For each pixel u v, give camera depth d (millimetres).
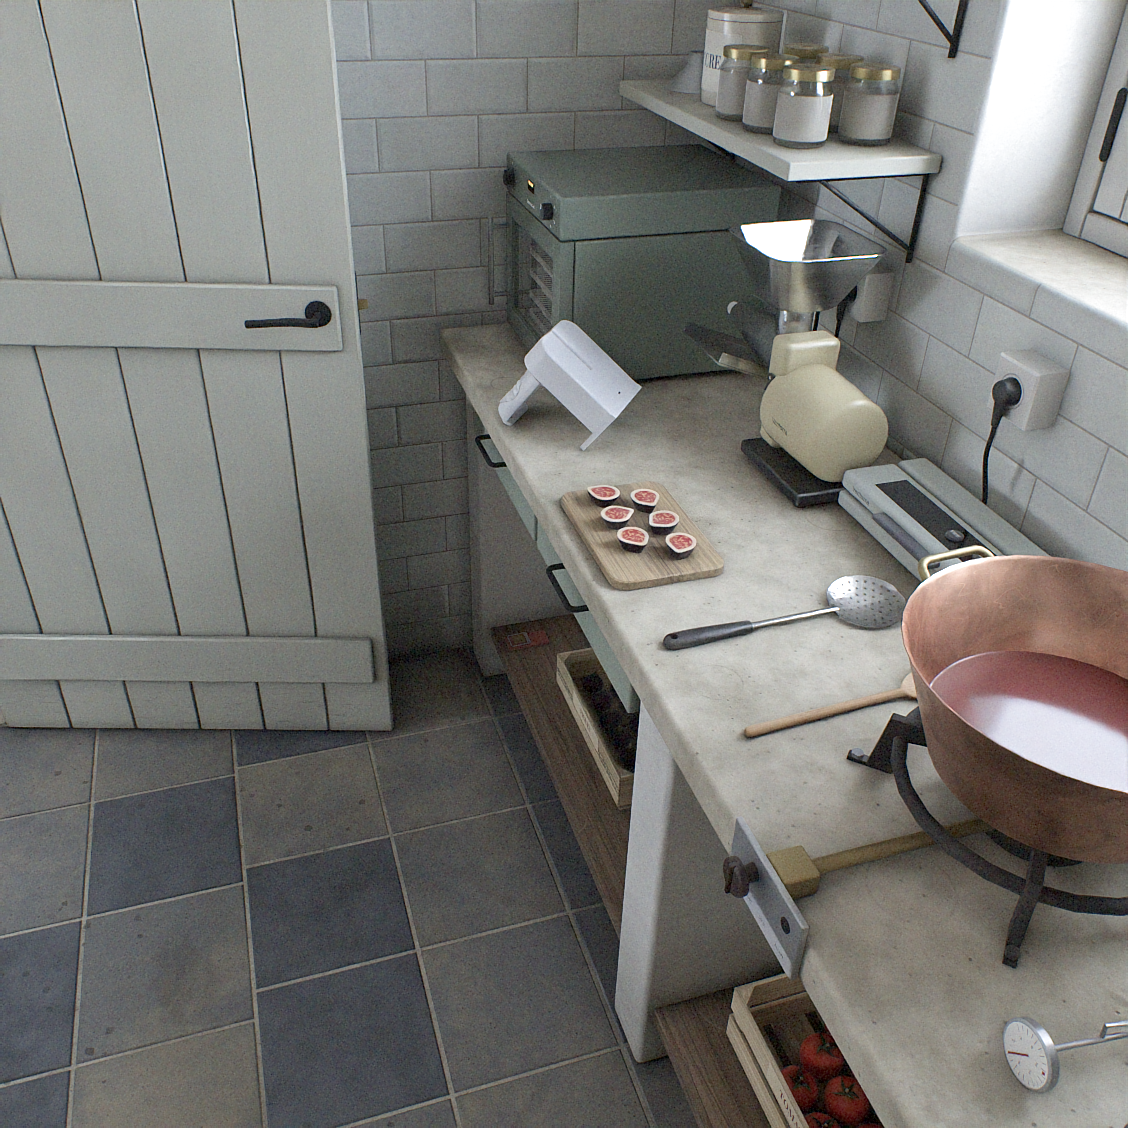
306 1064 1774
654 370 2000
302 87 1679
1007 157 1538
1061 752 1020
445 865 2137
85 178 1752
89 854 2140
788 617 1374
